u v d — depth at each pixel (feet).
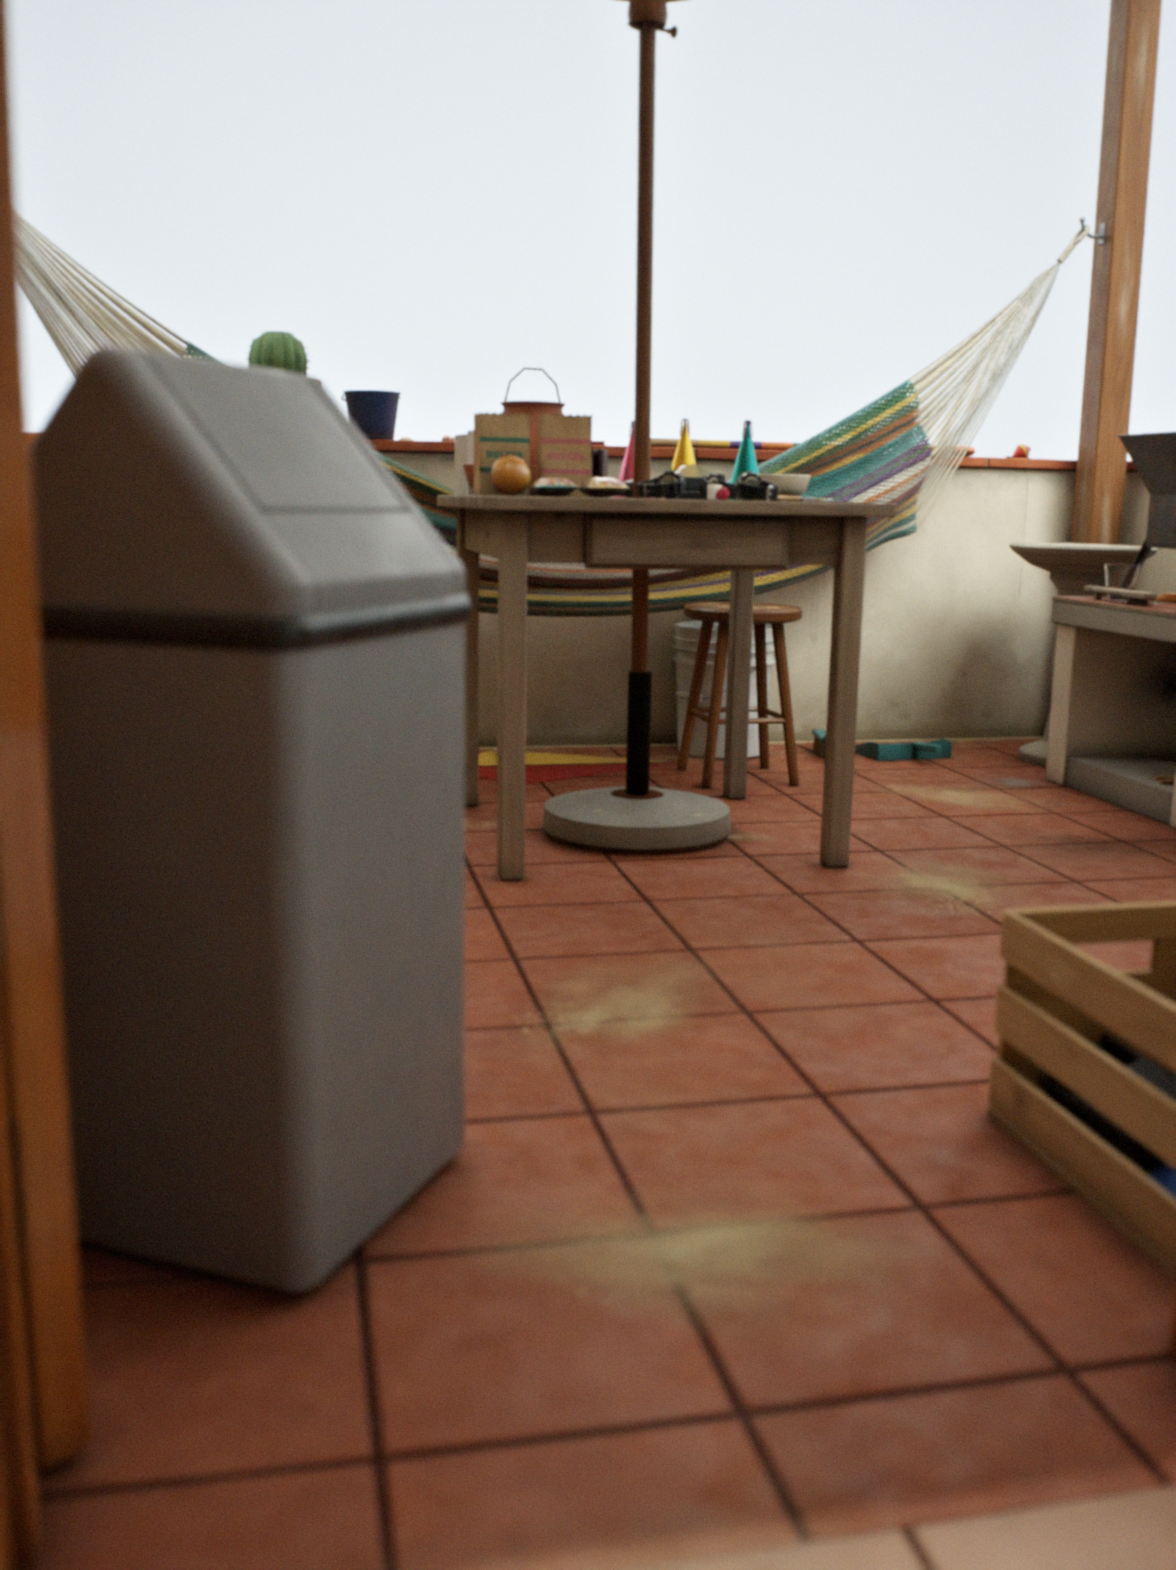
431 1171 4.912
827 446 12.892
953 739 14.664
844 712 9.214
